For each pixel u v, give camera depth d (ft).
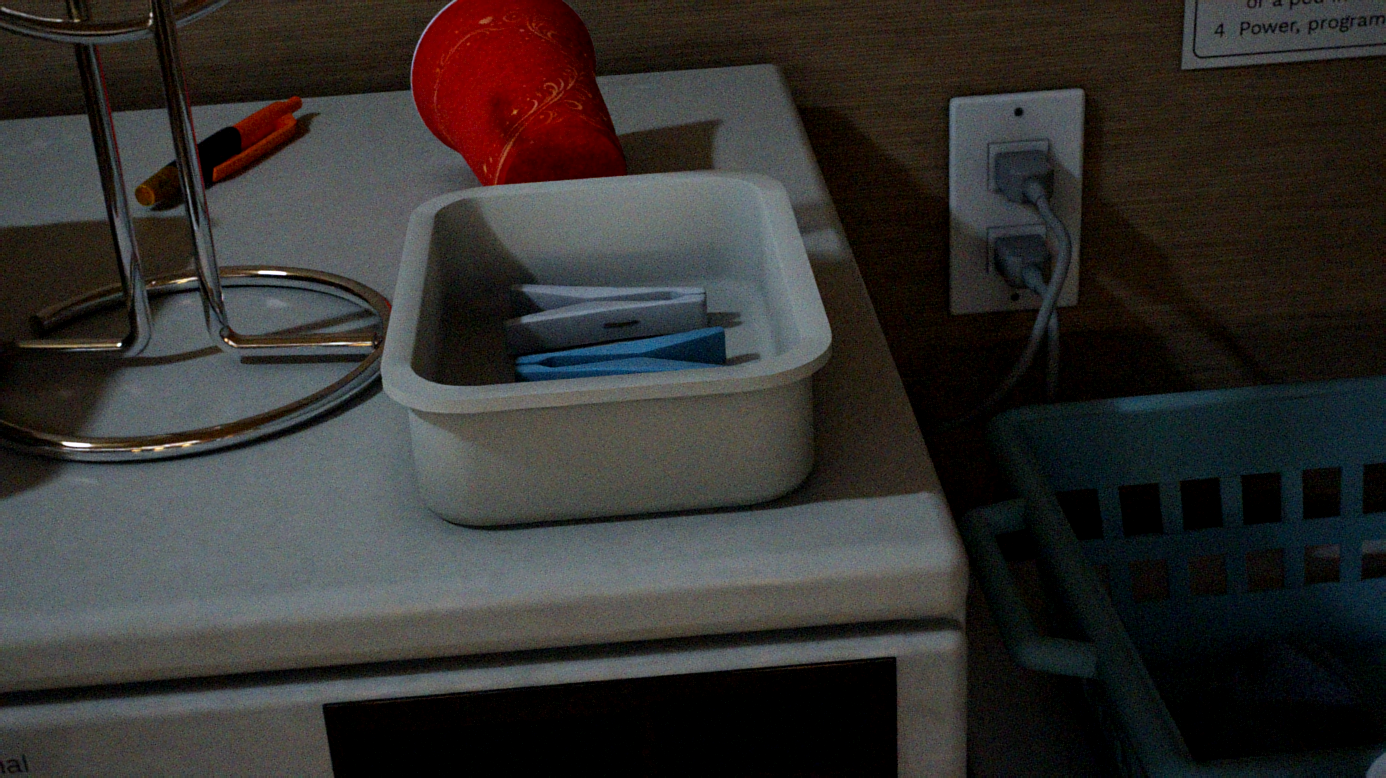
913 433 1.914
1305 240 3.377
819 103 3.217
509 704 1.731
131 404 2.075
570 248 2.207
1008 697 3.072
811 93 3.209
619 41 3.152
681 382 1.698
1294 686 2.680
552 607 1.701
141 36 1.998
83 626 1.688
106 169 2.053
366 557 1.749
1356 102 3.273
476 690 1.727
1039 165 3.164
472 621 1.702
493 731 1.741
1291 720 2.669
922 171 3.280
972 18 3.170
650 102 2.954
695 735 1.756
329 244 2.480
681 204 2.192
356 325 2.235
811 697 1.746
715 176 2.183
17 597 1.721
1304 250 3.386
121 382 2.129
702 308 2.118
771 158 2.683
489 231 2.192
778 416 1.747
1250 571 3.369
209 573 1.739
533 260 2.210
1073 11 3.175
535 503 1.763
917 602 1.721
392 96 3.064
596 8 3.126
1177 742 2.213
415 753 1.746
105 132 2.037
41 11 3.075
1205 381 3.485
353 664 1.747
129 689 1.732
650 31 3.147
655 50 3.162
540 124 2.352
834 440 1.903
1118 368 3.464
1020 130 3.233
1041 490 2.749
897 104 3.226
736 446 1.750
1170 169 3.305
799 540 1.731
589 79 2.497
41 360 2.163
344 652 1.708
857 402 1.976
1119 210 3.332
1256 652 3.094
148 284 2.337
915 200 3.302
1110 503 3.006
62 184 2.763
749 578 1.704
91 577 1.745
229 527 1.815
